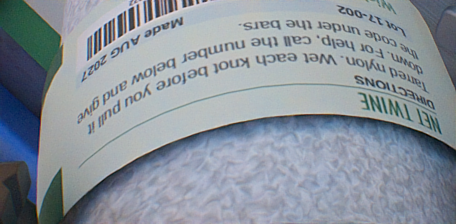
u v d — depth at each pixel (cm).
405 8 19.5
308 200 15.1
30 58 61.2
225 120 15.8
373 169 15.8
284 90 16.1
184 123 15.9
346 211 15.0
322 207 15.0
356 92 16.4
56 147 17.7
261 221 14.8
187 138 16.0
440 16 44.5
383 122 16.5
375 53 17.4
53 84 19.1
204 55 16.8
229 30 17.1
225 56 16.7
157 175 15.8
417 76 17.7
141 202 15.7
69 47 19.1
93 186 16.2
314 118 16.1
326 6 17.8
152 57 17.1
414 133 16.9
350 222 14.5
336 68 16.7
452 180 16.9
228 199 15.1
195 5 17.7
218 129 16.0
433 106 17.4
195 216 15.1
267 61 16.6
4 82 63.2
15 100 62.4
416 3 46.8
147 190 15.7
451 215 16.2
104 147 16.5
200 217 15.0
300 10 17.5
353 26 17.7
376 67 17.1
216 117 15.8
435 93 17.8
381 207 15.3
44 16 58.6
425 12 46.7
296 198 15.0
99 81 17.5
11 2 59.8
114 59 17.6
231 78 16.3
